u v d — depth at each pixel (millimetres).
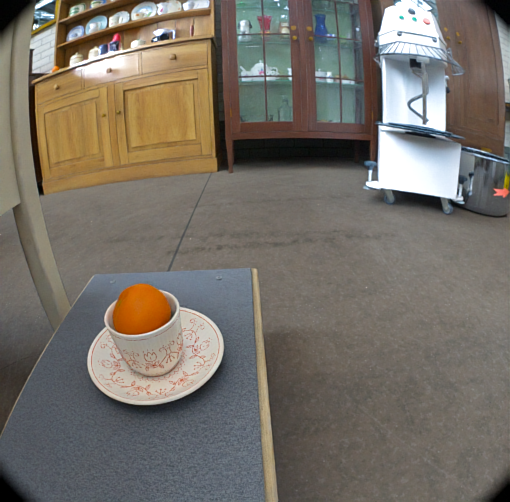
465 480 237
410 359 468
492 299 586
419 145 1029
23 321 569
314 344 528
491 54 1377
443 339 499
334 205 1213
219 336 327
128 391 268
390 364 465
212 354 312
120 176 1833
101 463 196
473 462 258
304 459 327
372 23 1388
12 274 779
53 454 190
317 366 480
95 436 222
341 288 684
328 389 434
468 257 783
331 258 814
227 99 1614
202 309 412
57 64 1656
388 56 1044
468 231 962
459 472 253
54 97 1538
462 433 309
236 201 1292
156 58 1521
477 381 389
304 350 517
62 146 1708
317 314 605
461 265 743
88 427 230
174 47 1499
